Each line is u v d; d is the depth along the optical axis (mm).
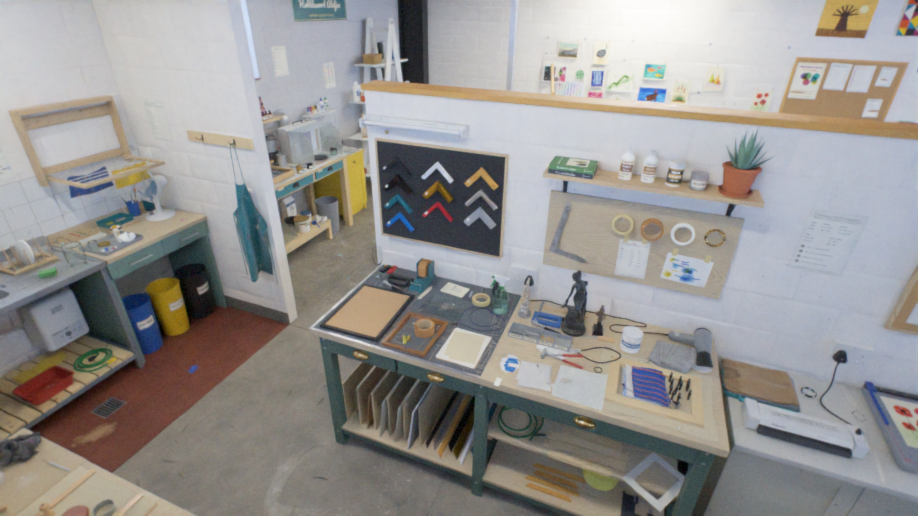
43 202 3168
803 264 2119
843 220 1985
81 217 3408
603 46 6366
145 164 3442
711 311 2384
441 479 2671
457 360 2240
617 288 2525
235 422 3007
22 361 3234
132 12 3113
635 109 2094
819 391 2237
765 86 5901
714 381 2147
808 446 1940
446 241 2787
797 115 1987
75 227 3365
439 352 2289
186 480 2638
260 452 2811
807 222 2040
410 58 7216
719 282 2282
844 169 1909
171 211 3710
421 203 2737
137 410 3081
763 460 1992
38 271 2927
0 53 2821
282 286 3762
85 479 1683
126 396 3187
